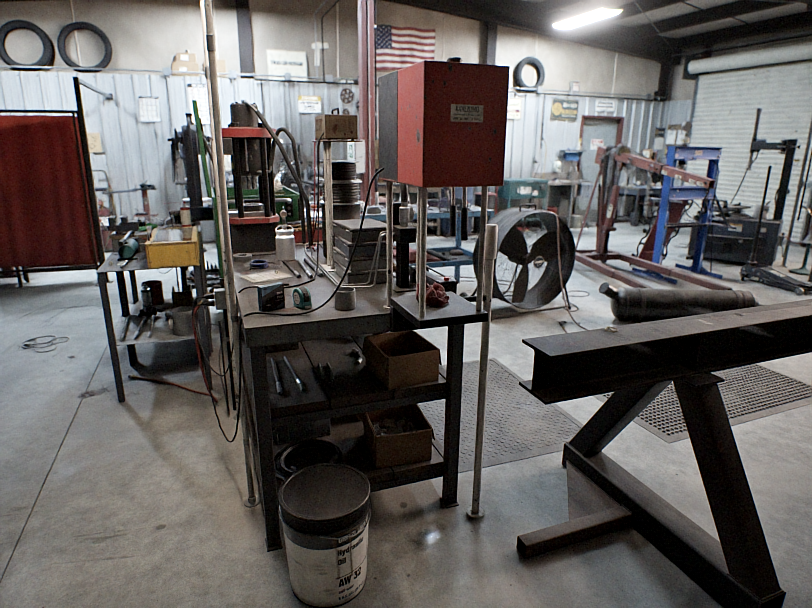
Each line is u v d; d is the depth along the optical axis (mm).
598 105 9940
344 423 2522
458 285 5795
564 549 1989
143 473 2428
